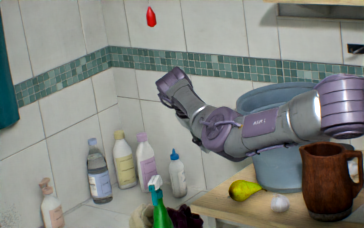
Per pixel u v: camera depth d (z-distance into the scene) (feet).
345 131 5.477
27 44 9.839
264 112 6.068
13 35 9.678
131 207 10.370
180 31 9.989
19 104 9.838
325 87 5.519
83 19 10.429
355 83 5.470
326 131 5.532
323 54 8.911
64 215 10.436
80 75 10.484
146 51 10.419
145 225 9.790
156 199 8.692
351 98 5.443
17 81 9.784
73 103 10.445
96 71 10.675
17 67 9.764
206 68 9.934
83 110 10.578
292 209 7.968
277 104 8.753
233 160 6.440
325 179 7.507
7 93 9.343
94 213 10.360
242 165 10.075
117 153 10.725
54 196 9.967
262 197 8.284
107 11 10.602
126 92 10.857
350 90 5.454
